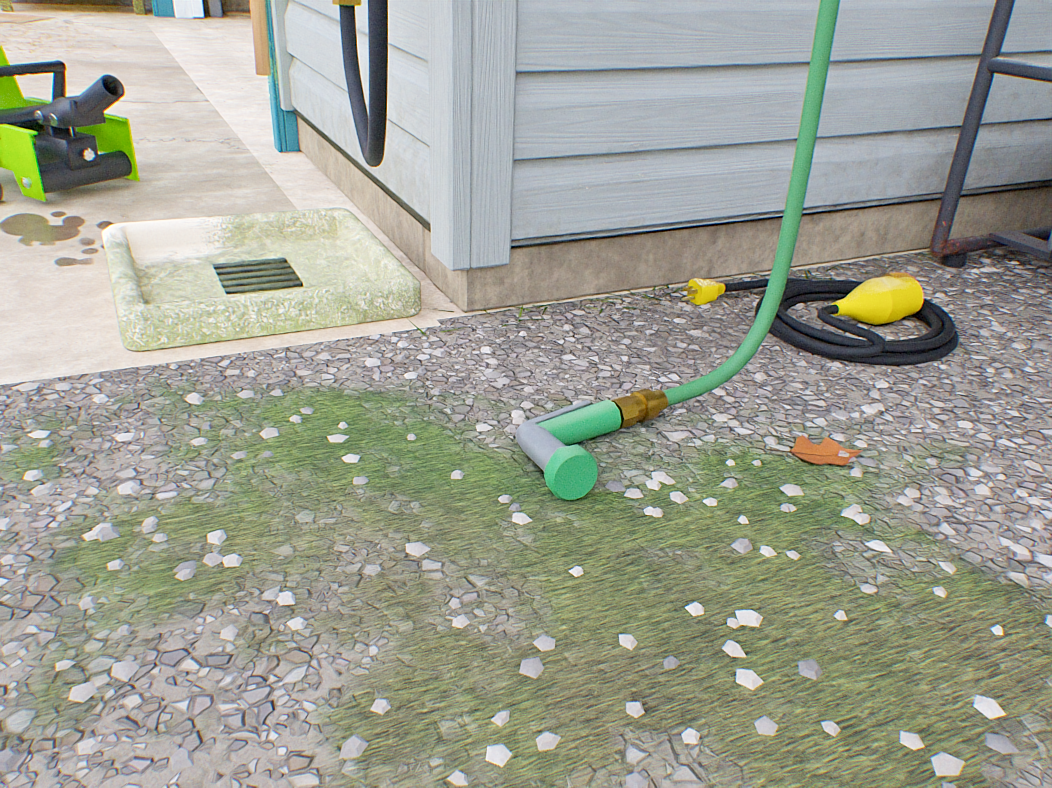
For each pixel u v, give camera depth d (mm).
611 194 1210
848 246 1457
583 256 1250
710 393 1034
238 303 1091
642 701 620
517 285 1225
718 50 1186
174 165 1818
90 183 1594
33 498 801
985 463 917
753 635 682
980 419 1005
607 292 1298
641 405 947
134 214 1526
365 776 558
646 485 858
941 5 1311
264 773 558
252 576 718
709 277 1363
